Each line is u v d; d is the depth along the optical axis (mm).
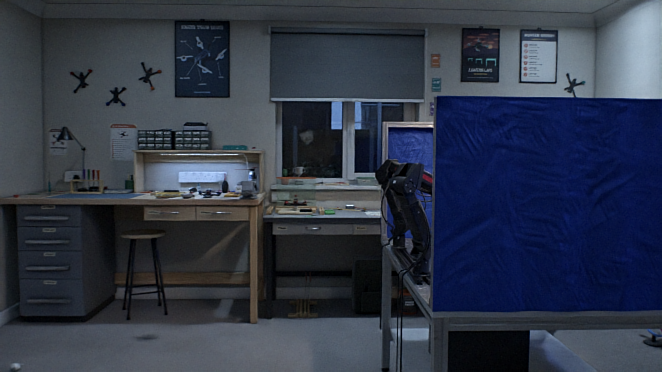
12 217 3781
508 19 4331
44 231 3615
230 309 4073
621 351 3227
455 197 1564
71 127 4237
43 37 4186
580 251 1581
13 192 3793
